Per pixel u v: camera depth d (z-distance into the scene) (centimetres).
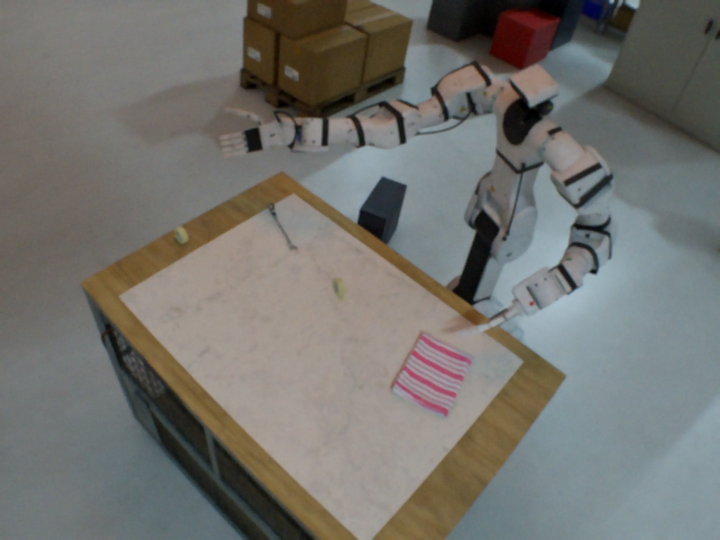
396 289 171.3
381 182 309.2
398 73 453.1
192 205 327.4
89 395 234.1
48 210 308.7
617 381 278.7
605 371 282.4
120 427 226.4
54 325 256.0
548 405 263.6
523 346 162.7
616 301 319.8
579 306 312.8
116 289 156.7
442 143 409.6
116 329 152.4
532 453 244.5
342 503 123.4
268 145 159.5
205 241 174.8
